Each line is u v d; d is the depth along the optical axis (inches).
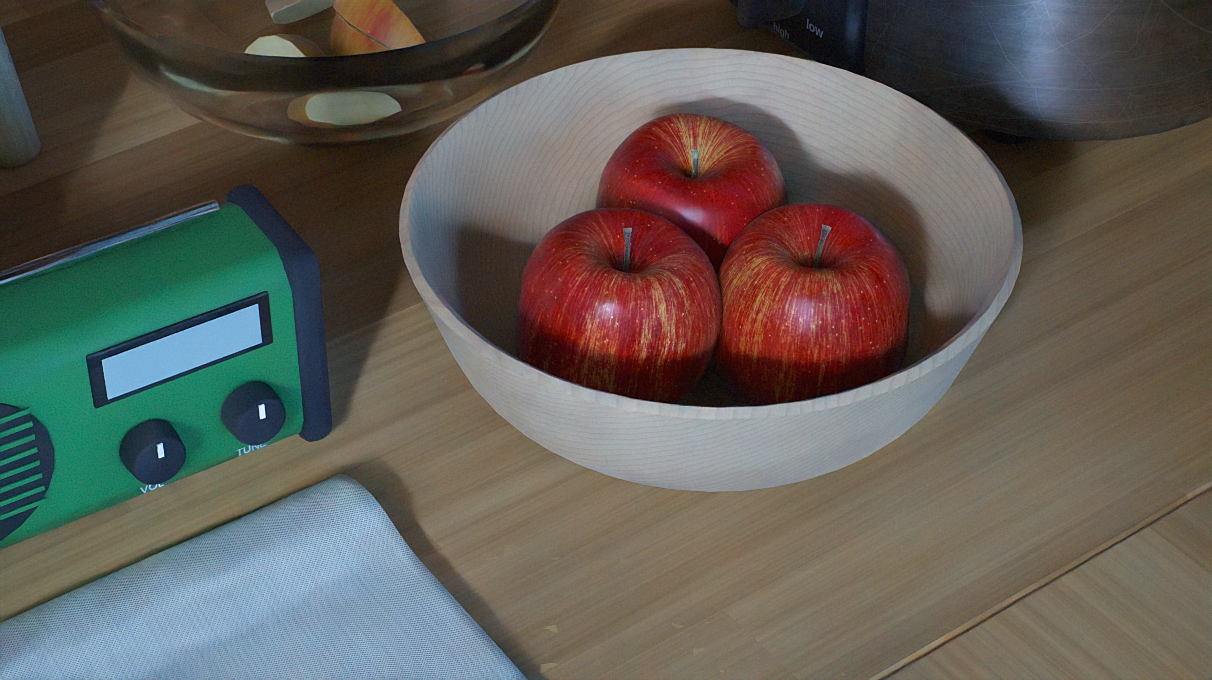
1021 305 39.29
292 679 32.48
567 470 36.10
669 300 33.97
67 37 45.23
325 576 33.86
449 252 36.35
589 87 38.49
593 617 33.75
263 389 34.92
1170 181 42.02
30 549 34.68
